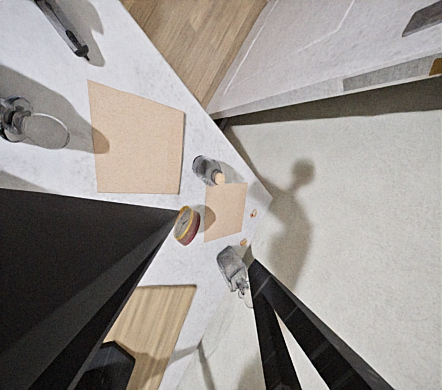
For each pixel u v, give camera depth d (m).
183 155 0.260
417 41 0.199
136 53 0.190
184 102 0.237
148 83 0.205
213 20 0.871
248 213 0.404
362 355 0.227
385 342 0.216
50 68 0.156
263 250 0.423
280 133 0.567
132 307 0.275
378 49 0.237
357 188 0.316
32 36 0.145
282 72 0.433
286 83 0.392
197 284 0.369
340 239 0.303
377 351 0.218
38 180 0.173
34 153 0.166
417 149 0.271
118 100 0.189
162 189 0.253
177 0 0.755
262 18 0.898
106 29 0.170
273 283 0.071
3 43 0.137
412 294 0.215
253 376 0.321
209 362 0.410
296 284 0.329
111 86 0.185
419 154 0.267
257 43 0.755
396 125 0.309
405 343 0.204
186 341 0.406
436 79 0.290
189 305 0.360
